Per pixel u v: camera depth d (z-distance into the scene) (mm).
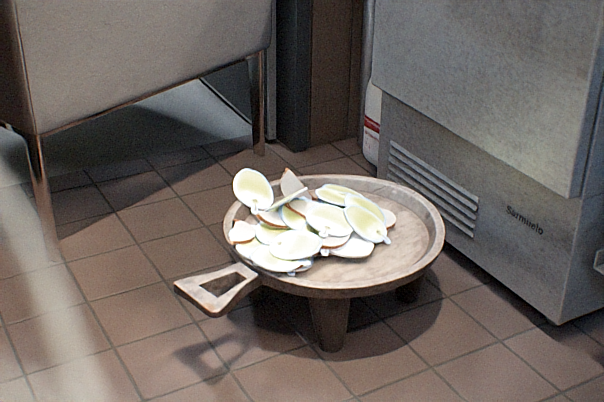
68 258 1782
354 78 2249
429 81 1657
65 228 1889
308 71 2152
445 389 1446
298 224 1552
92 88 1671
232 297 1403
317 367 1490
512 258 1610
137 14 1698
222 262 1779
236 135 2335
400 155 1869
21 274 1728
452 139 1691
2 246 1819
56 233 1744
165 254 1802
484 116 1535
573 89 1330
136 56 1734
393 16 1714
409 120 1809
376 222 1600
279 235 1522
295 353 1523
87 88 1660
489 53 1485
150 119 2421
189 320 1603
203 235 1872
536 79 1397
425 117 1755
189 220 1928
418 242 1587
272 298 1669
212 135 2333
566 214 1455
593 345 1557
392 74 1765
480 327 1598
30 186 2058
